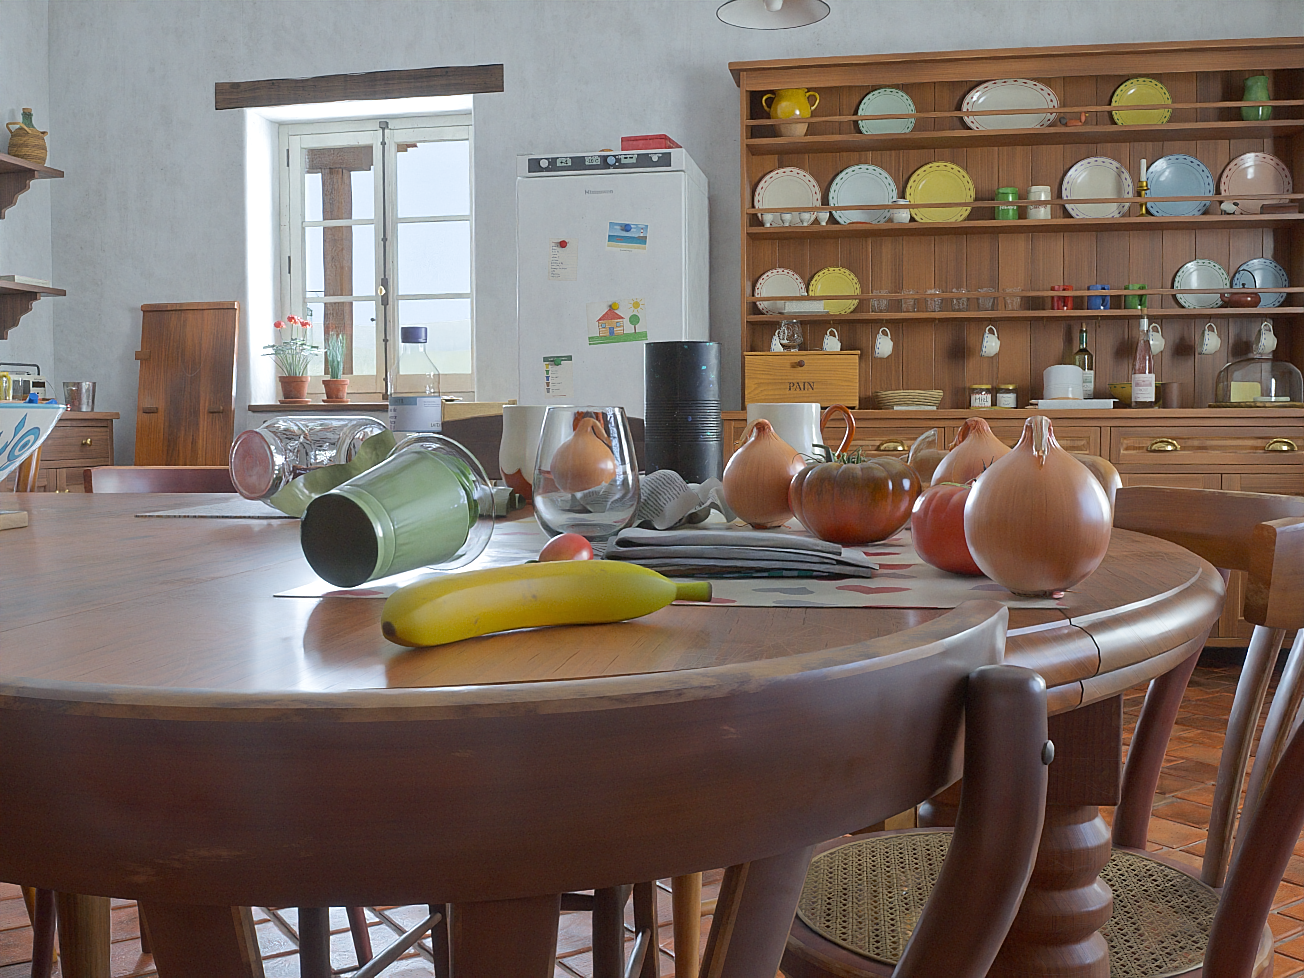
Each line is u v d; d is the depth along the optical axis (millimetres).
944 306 5034
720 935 429
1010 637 612
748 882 423
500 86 5315
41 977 1764
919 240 5037
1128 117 4853
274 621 655
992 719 466
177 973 392
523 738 371
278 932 2215
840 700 420
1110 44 4610
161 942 388
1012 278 4981
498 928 391
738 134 5155
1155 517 1248
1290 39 4496
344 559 776
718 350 1677
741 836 404
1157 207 4843
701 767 393
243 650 571
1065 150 4918
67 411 5170
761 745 403
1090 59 4667
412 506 787
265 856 367
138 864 371
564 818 378
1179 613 724
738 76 4969
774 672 406
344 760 363
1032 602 703
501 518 1365
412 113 5655
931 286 5039
